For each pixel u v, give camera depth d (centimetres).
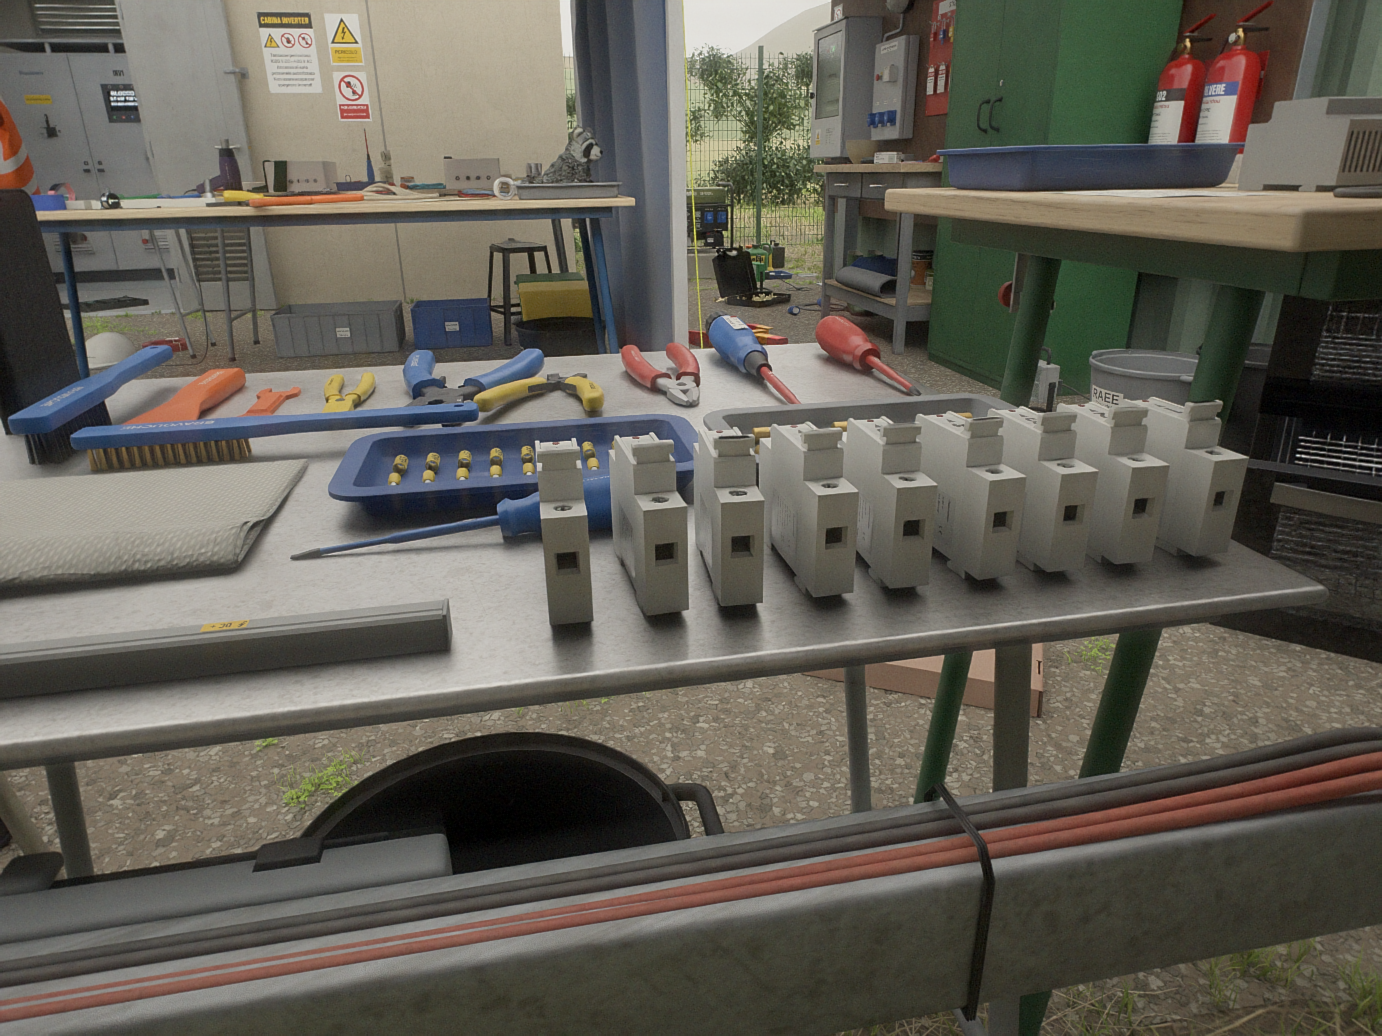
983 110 350.6
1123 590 37.6
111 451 55.2
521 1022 26.7
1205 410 39.3
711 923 27.0
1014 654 53.6
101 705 30.7
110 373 66.6
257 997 24.8
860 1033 94.0
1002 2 331.3
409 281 632.6
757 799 129.1
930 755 96.5
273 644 32.3
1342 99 59.3
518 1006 26.5
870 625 35.1
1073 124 310.6
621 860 29.5
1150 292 357.6
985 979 30.2
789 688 156.5
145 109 559.8
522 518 43.2
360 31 572.8
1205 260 55.7
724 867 28.9
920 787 98.4
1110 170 72.0
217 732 29.8
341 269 621.0
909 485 35.7
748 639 34.2
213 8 540.2
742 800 129.0
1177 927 31.2
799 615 36.0
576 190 238.5
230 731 29.9
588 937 26.5
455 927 26.9
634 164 315.2
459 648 33.9
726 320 82.9
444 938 26.5
